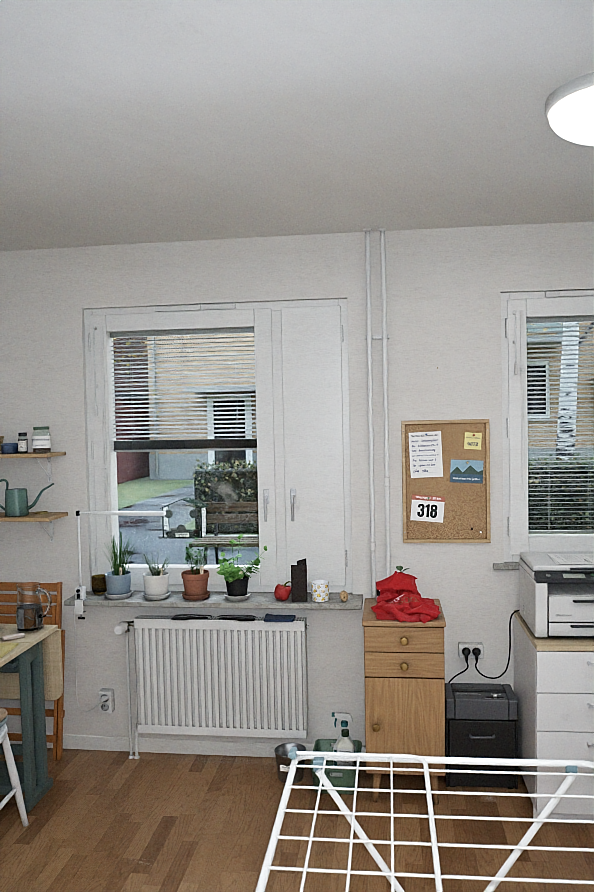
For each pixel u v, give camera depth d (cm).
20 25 153.0
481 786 314.2
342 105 197.8
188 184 262.4
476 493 333.2
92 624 358.9
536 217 315.7
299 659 336.4
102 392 354.7
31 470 359.7
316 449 344.1
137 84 182.4
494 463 332.9
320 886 251.0
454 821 290.0
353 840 121.5
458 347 332.9
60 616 356.4
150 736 357.5
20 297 357.1
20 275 356.7
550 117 196.2
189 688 343.2
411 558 339.0
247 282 343.4
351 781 311.8
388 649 298.0
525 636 303.4
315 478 344.7
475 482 332.9
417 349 335.1
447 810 298.3
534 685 285.3
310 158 238.5
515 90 189.9
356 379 339.0
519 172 255.8
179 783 325.6
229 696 341.0
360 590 342.4
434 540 335.6
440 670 295.8
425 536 336.6
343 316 341.6
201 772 336.4
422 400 335.7
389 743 299.4
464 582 336.5
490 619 335.7
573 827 283.0
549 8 150.7
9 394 359.6
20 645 293.3
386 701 298.9
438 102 196.8
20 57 166.8
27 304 356.8
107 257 351.1
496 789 314.2
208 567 353.8
